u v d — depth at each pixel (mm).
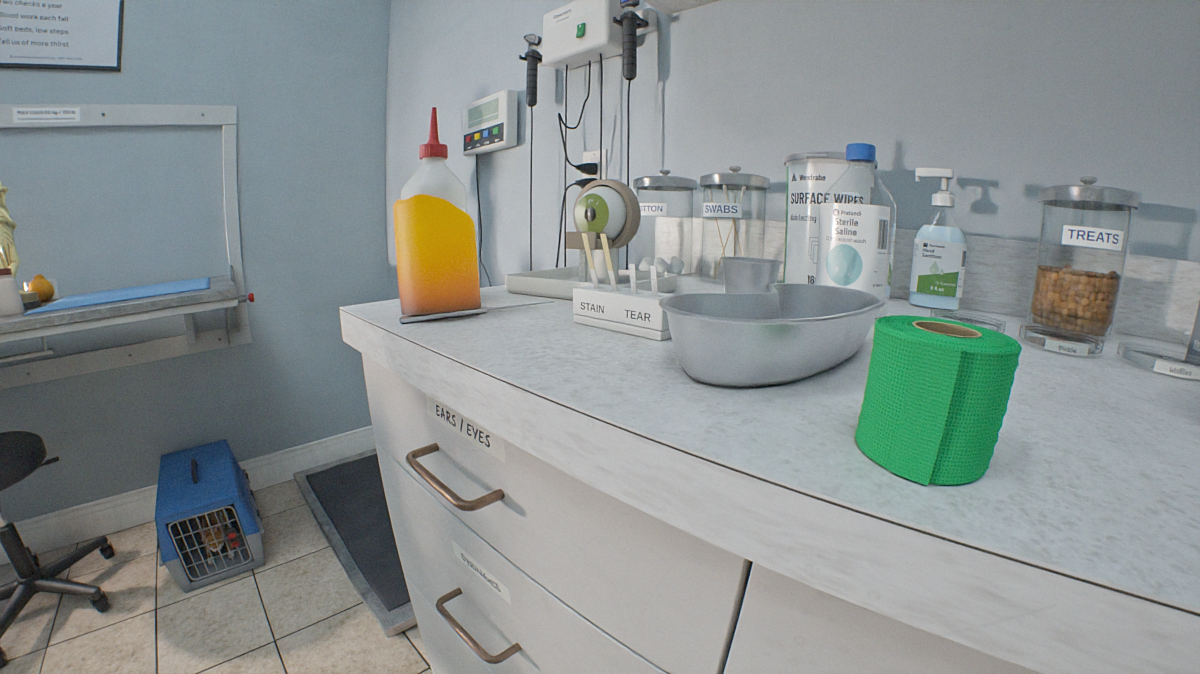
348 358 1758
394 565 1158
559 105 988
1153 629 62
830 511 128
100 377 1051
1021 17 381
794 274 551
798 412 194
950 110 478
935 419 122
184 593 933
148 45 975
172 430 1251
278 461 1561
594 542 245
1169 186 307
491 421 259
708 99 736
